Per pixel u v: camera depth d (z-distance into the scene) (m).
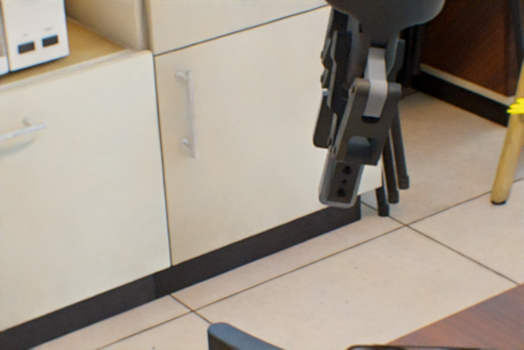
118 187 2.682
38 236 2.616
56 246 2.645
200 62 2.700
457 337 1.315
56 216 2.624
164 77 2.664
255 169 2.856
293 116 2.869
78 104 2.577
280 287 2.928
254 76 2.782
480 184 3.285
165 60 2.654
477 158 3.403
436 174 3.340
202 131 2.752
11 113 2.506
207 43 2.696
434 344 1.307
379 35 0.835
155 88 2.669
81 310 2.811
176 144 2.727
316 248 3.062
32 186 2.576
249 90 2.786
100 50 2.648
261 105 2.814
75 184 2.626
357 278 2.944
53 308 2.683
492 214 3.157
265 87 2.806
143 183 2.712
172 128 2.710
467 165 3.373
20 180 2.558
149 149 2.695
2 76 2.560
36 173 2.572
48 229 2.623
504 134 3.512
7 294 2.616
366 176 3.033
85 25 2.771
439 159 3.409
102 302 2.833
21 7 2.510
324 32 2.847
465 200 3.220
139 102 2.650
